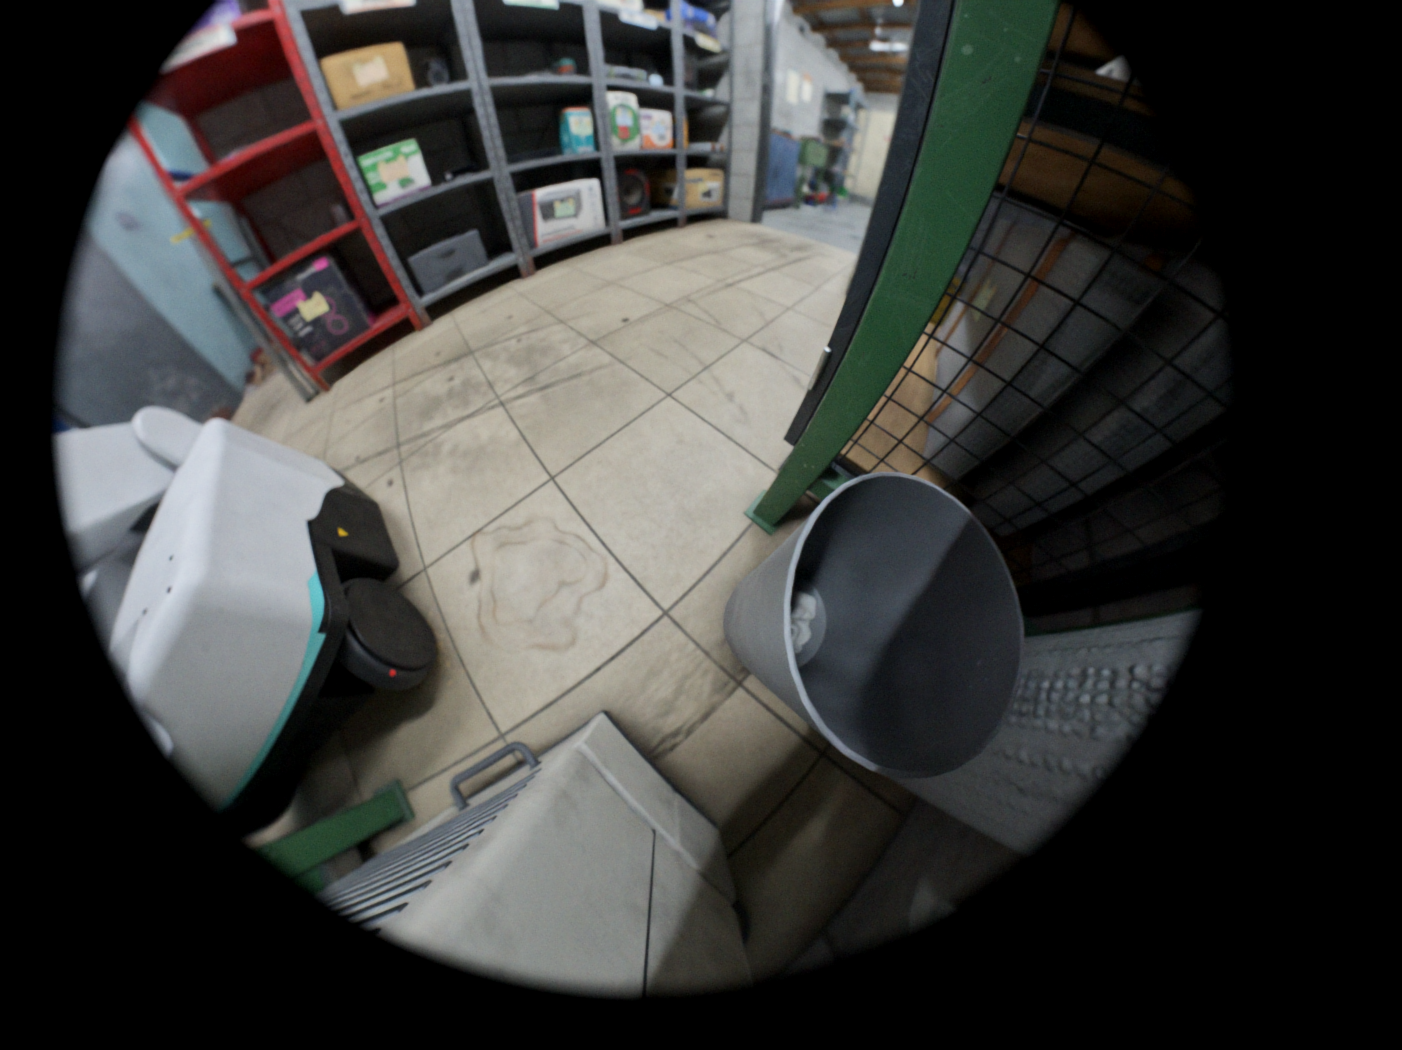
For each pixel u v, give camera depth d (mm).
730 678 286
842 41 1564
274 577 125
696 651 319
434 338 1001
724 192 1942
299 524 208
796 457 303
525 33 687
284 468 251
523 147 1192
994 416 243
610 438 593
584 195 1258
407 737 199
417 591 371
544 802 81
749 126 1415
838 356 306
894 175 150
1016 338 212
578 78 804
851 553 266
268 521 163
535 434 613
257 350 1334
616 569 413
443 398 727
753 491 487
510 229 1114
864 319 167
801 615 299
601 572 410
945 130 64
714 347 784
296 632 119
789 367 709
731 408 626
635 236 1710
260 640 86
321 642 139
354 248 913
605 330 883
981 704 64
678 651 321
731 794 172
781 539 420
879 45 1016
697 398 654
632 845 76
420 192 754
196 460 127
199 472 114
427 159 915
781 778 177
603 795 113
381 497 505
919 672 127
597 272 1260
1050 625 125
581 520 474
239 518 127
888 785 131
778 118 2187
